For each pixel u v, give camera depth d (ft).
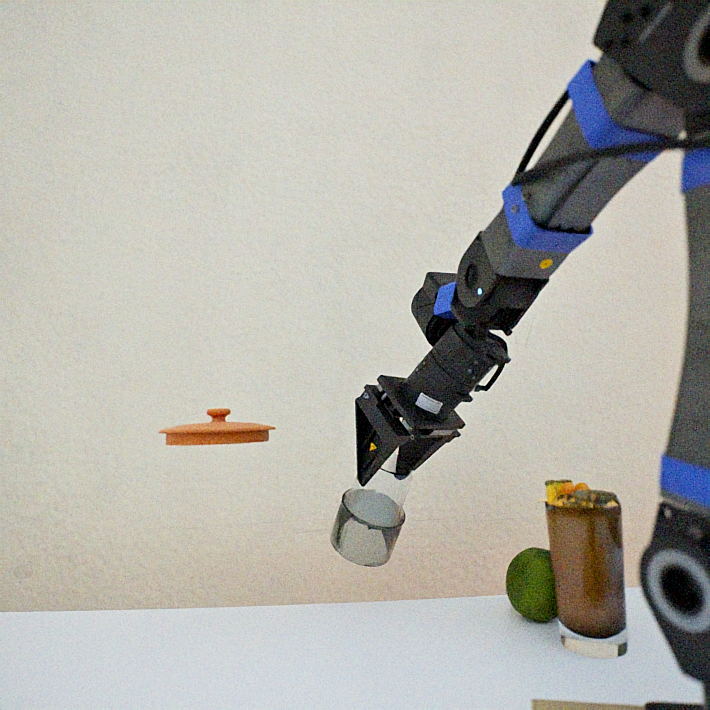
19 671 1.393
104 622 1.760
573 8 2.909
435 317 1.713
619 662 1.343
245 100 2.774
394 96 2.796
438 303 1.671
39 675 1.370
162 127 2.741
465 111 2.791
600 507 1.426
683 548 0.751
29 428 2.485
